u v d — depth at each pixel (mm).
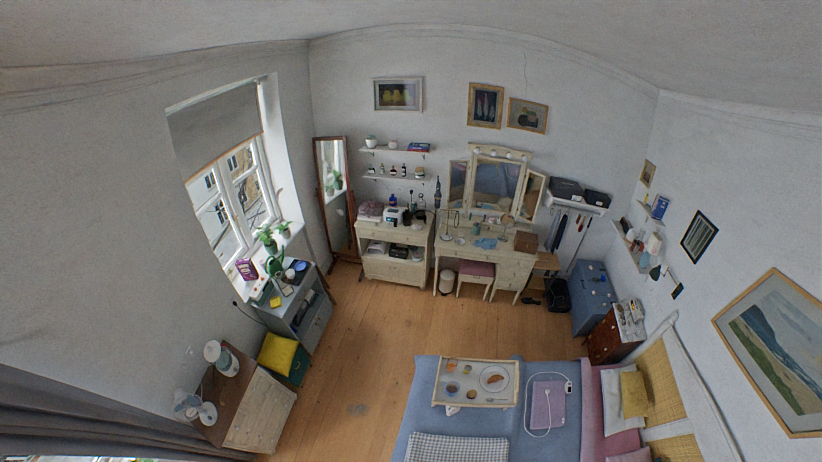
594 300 2000
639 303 1484
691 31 224
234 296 1492
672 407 633
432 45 1601
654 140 1351
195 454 589
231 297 1456
